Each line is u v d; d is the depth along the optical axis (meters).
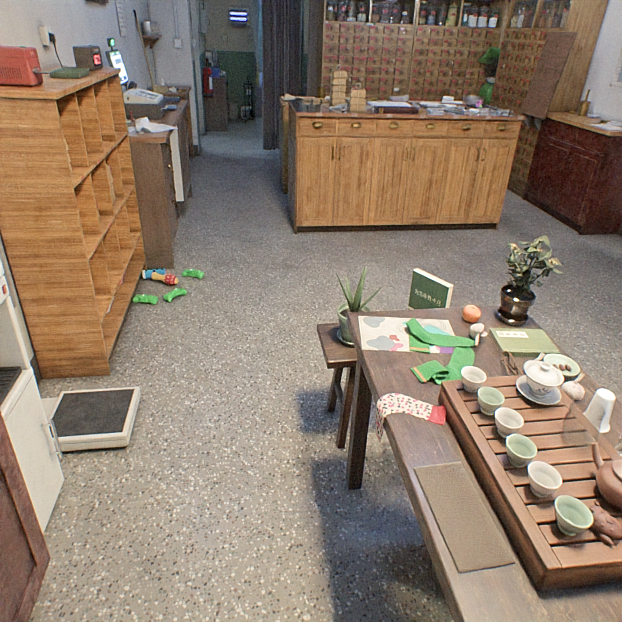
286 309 3.136
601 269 3.858
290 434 2.180
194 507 1.833
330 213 4.208
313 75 6.359
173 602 1.532
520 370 1.339
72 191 2.046
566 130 4.653
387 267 3.743
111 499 1.851
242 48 8.879
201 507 1.834
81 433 2.020
